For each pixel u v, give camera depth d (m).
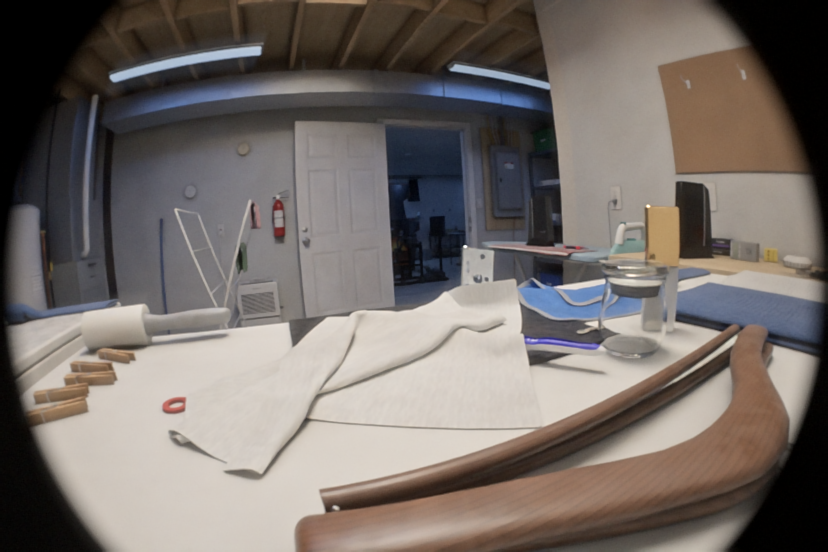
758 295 0.346
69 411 0.178
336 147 3.324
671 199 1.290
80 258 1.928
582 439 0.167
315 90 2.637
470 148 3.921
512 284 0.485
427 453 0.188
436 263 9.203
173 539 0.103
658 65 1.157
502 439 0.196
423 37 2.540
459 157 7.601
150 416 0.210
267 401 0.223
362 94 2.837
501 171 3.956
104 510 0.102
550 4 1.660
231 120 3.045
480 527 0.099
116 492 0.120
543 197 1.727
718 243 1.016
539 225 1.775
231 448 0.183
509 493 0.113
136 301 2.916
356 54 2.787
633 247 1.239
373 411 0.236
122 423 0.191
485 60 2.803
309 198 3.258
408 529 0.099
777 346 0.228
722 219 1.051
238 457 0.172
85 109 1.777
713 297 0.374
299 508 0.141
